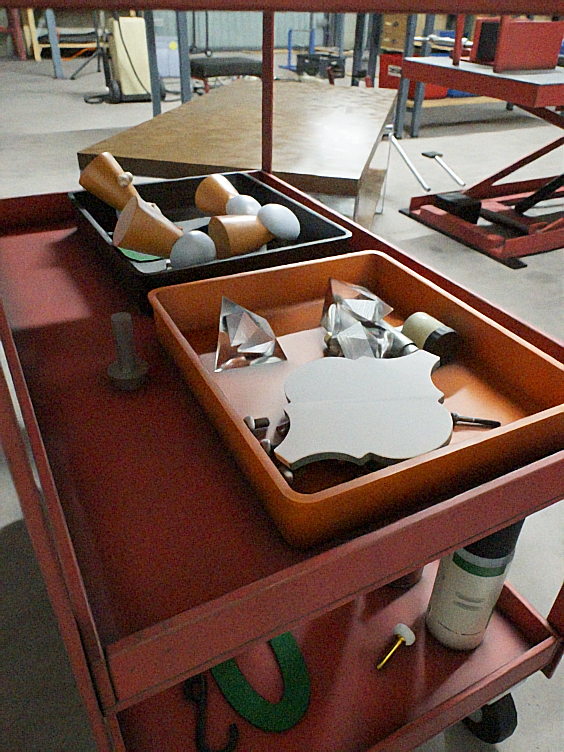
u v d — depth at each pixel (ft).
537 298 5.689
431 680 1.997
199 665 1.009
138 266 2.349
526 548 3.144
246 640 1.036
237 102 5.886
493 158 10.294
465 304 1.818
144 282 1.948
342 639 2.112
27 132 10.819
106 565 1.171
